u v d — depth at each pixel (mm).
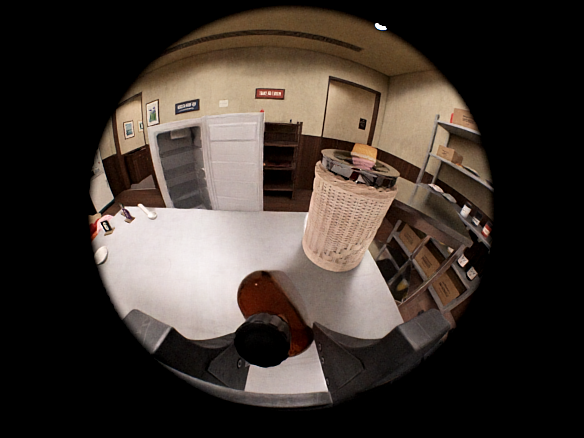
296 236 473
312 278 346
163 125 656
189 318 210
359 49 1064
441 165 1074
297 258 398
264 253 402
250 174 1069
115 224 357
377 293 304
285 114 1964
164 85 1298
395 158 1893
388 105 1807
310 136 2191
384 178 227
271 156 2328
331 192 279
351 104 2928
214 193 1190
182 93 1488
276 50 1345
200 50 1061
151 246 337
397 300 812
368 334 216
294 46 1289
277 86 1700
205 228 454
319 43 1134
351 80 1658
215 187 1146
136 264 266
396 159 1873
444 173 1055
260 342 54
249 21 665
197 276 303
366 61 1326
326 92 1788
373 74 1559
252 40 1090
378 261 1158
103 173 1276
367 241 315
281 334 58
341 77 1636
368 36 722
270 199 2319
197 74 1368
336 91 2741
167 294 237
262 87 1686
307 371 159
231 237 438
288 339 59
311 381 141
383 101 1833
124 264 245
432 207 626
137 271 250
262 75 1574
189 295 255
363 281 338
